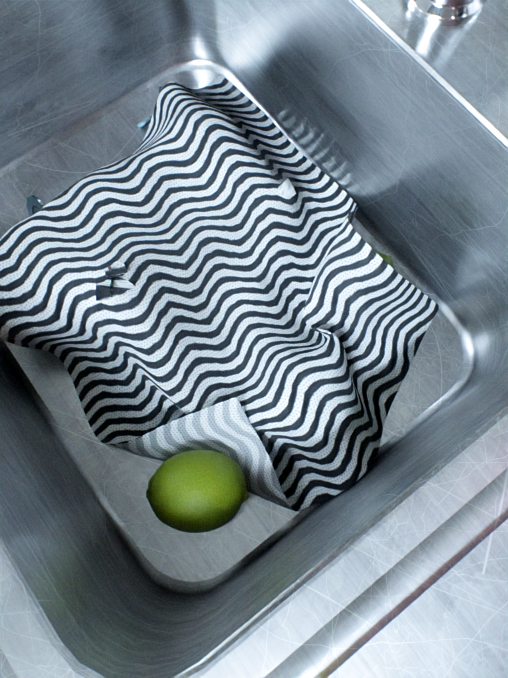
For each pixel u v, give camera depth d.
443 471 0.278
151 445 0.427
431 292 0.489
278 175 0.491
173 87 0.509
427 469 0.286
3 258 0.413
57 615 0.272
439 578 0.265
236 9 0.488
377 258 0.422
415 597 0.261
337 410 0.409
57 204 0.442
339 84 0.431
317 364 0.412
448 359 0.473
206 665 0.254
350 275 0.428
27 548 0.290
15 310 0.412
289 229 0.485
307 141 0.518
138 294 0.408
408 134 0.400
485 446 0.281
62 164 0.533
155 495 0.394
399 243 0.490
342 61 0.413
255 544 0.431
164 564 0.427
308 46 0.436
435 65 0.351
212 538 0.432
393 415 0.459
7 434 0.368
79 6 0.456
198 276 0.450
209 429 0.421
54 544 0.321
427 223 0.441
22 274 0.410
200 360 0.435
